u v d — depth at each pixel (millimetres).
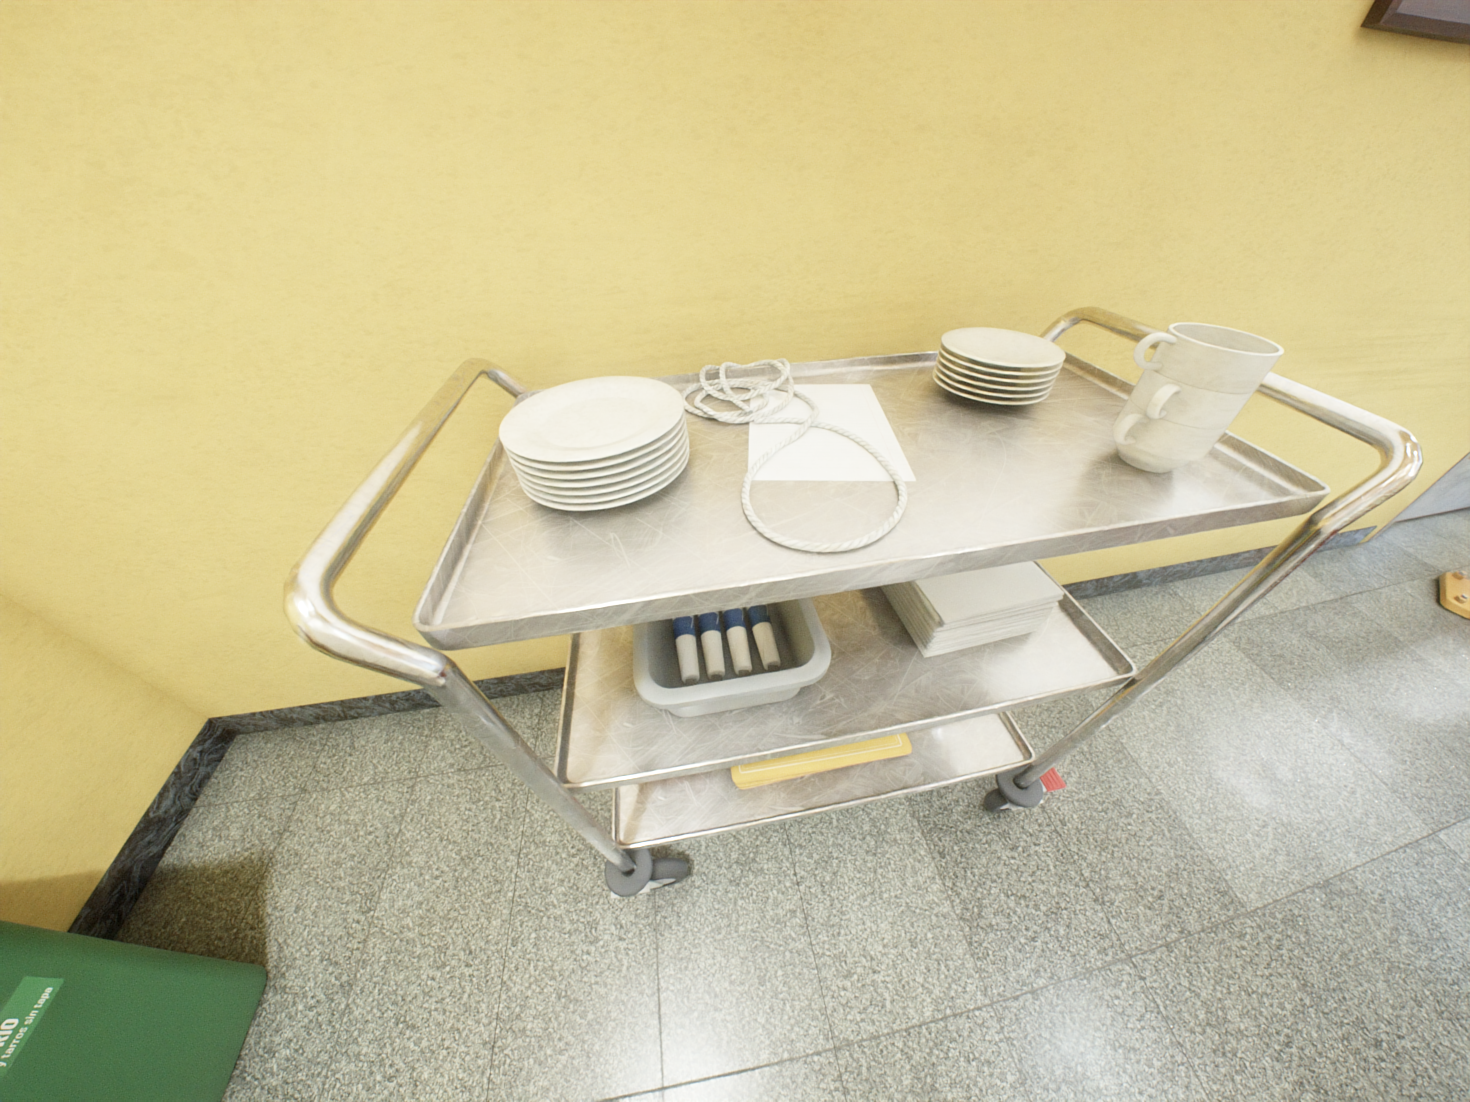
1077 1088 624
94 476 620
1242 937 736
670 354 657
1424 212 655
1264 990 678
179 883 875
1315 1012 648
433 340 589
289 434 638
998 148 536
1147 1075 624
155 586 776
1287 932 732
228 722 1091
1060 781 855
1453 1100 555
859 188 547
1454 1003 628
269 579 812
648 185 513
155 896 856
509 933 817
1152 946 744
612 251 555
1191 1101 596
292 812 988
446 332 585
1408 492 1307
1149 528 339
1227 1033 646
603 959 785
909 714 566
